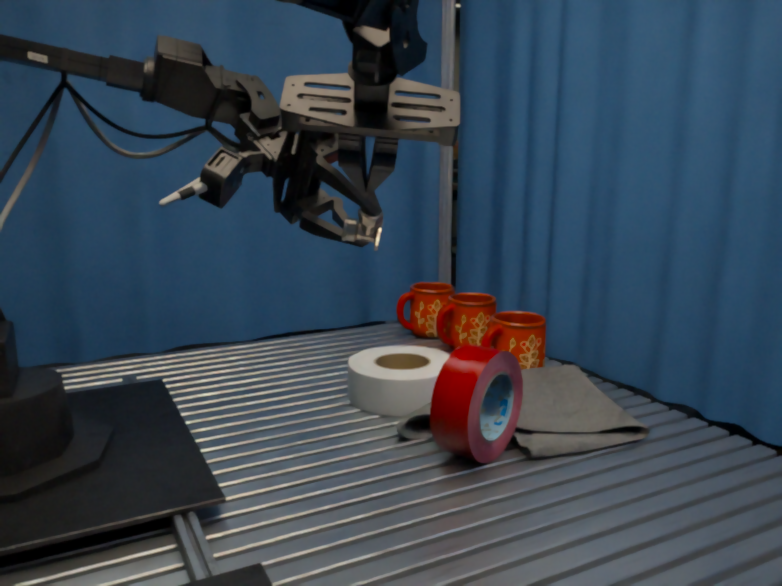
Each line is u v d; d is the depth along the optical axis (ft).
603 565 1.896
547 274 3.836
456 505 2.216
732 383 2.849
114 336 3.812
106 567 1.912
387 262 4.517
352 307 4.450
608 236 3.340
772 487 2.332
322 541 2.014
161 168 3.773
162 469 2.282
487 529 2.076
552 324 3.753
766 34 2.552
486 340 3.298
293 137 2.217
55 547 1.985
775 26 2.533
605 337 3.415
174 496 2.104
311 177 2.416
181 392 3.273
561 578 1.879
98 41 3.516
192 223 3.913
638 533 2.054
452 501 2.242
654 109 3.048
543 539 2.023
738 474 2.425
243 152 2.308
